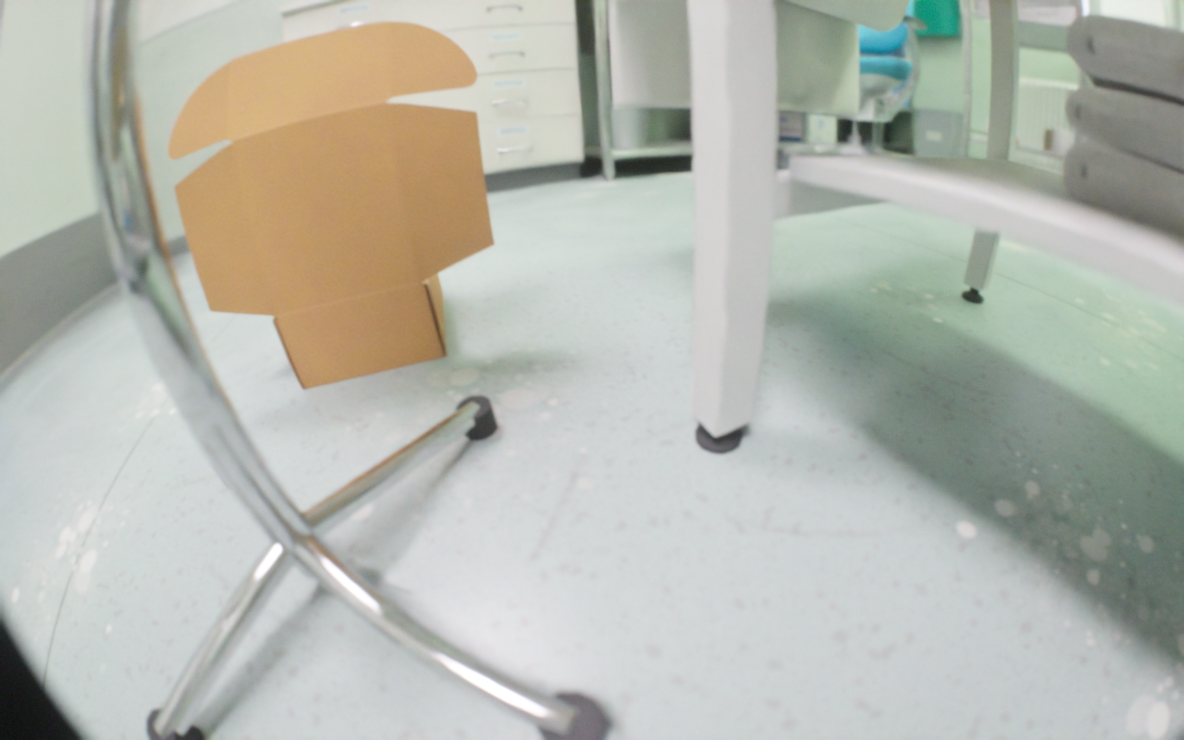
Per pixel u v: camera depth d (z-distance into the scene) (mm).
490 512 282
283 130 320
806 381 419
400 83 368
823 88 612
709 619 200
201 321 608
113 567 108
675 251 833
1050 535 180
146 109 997
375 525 257
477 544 253
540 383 443
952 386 375
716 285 275
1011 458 264
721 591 218
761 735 125
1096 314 459
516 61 1467
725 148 232
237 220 323
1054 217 113
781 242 864
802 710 134
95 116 60
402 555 236
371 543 241
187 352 119
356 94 349
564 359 487
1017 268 675
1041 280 610
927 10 2174
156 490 214
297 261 372
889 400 373
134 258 91
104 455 216
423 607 200
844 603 194
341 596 153
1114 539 142
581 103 2108
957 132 2184
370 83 354
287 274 370
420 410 397
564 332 547
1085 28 119
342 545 233
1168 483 145
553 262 807
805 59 576
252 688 101
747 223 255
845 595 199
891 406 364
